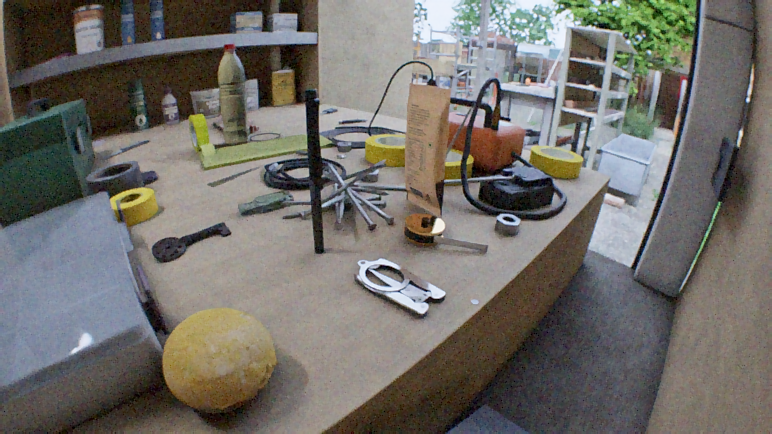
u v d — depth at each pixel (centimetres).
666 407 34.9
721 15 38.2
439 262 36.9
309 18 127.4
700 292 45.9
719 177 41.6
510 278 34.2
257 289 31.7
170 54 105.4
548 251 42.4
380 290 31.5
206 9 123.9
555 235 42.8
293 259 36.6
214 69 140.2
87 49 76.4
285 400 21.0
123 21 83.6
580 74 290.1
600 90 234.2
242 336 19.7
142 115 102.4
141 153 77.0
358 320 28.6
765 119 30.3
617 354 51.0
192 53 125.6
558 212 49.4
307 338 26.4
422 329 27.8
